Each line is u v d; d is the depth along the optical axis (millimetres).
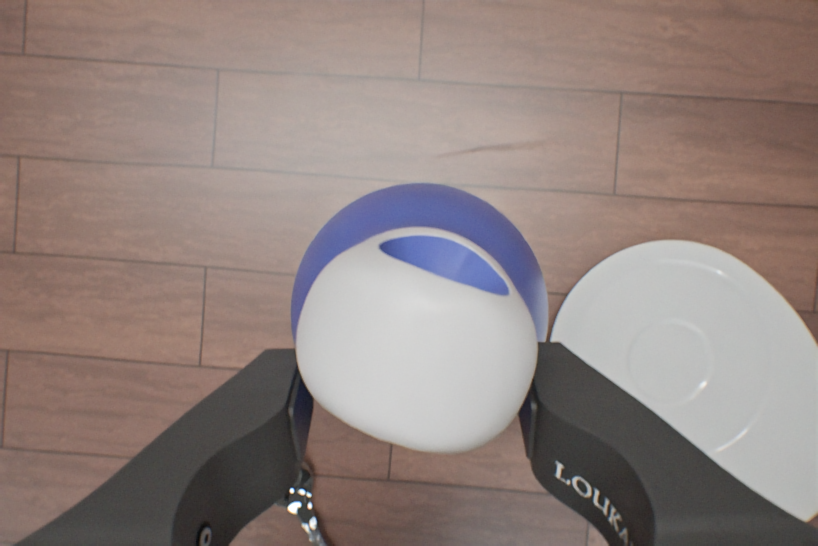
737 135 317
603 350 315
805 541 90
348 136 325
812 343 307
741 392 313
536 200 322
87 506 102
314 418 329
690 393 315
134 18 328
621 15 318
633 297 314
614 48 319
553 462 123
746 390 313
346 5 324
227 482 117
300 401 133
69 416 334
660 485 100
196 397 331
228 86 327
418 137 324
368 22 323
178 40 327
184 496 104
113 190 331
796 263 318
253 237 328
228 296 329
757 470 310
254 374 132
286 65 325
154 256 330
